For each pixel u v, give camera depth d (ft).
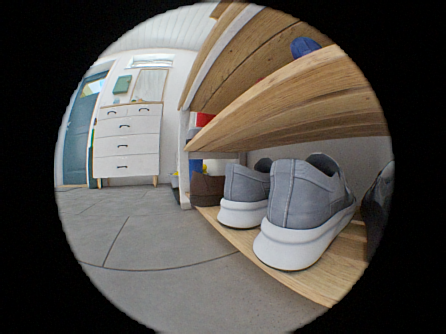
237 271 0.525
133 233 0.811
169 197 2.270
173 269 0.511
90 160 2.490
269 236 0.307
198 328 0.166
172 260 0.589
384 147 0.302
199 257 0.651
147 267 0.472
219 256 0.668
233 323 0.199
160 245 0.730
